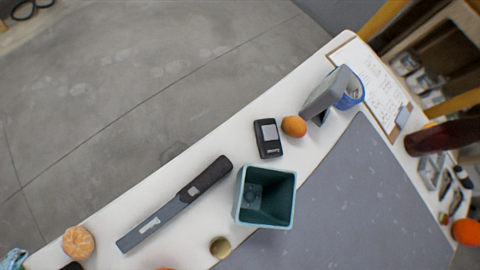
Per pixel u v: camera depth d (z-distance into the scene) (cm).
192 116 117.2
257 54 136.1
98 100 118.4
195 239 30.2
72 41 135.4
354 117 39.2
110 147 108.6
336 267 27.8
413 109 42.0
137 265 28.1
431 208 31.6
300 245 29.5
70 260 27.3
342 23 133.4
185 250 29.5
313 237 30.0
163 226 30.7
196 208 32.0
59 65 127.2
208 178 31.2
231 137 36.6
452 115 85.4
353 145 36.6
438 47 102.3
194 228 30.8
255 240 30.0
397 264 27.1
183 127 114.6
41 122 111.5
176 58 131.3
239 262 28.6
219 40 138.8
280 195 28.1
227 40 139.2
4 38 138.1
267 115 38.5
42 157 103.8
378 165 35.1
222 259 28.8
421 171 33.8
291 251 29.2
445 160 36.5
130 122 114.3
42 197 95.6
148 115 116.3
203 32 141.0
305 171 34.8
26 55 130.6
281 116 38.6
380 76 44.4
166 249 29.4
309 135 37.4
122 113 116.0
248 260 28.7
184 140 112.0
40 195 95.9
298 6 161.3
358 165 35.0
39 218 91.2
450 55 96.5
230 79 127.2
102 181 101.8
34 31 140.3
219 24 145.0
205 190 31.1
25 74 124.1
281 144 34.6
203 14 148.5
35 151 104.8
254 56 135.3
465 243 24.9
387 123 39.0
